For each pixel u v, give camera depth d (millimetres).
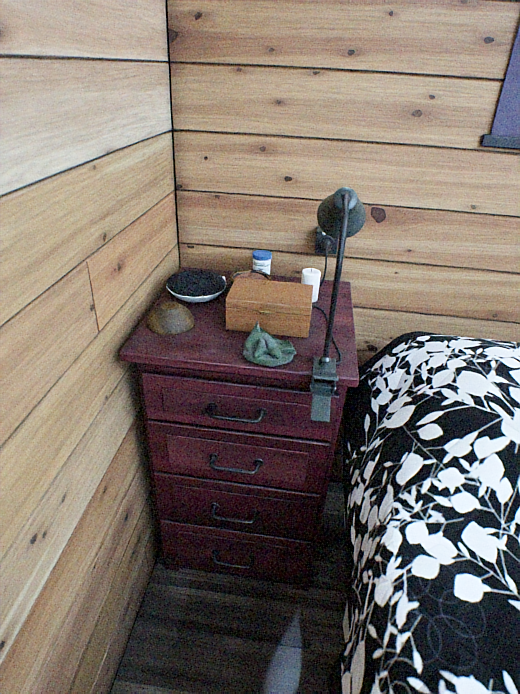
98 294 772
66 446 714
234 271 1185
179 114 1030
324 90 964
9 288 535
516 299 1153
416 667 544
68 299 674
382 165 1029
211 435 960
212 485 1046
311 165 1051
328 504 1512
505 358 874
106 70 705
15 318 555
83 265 708
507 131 948
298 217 1119
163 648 1114
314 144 1026
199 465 1011
